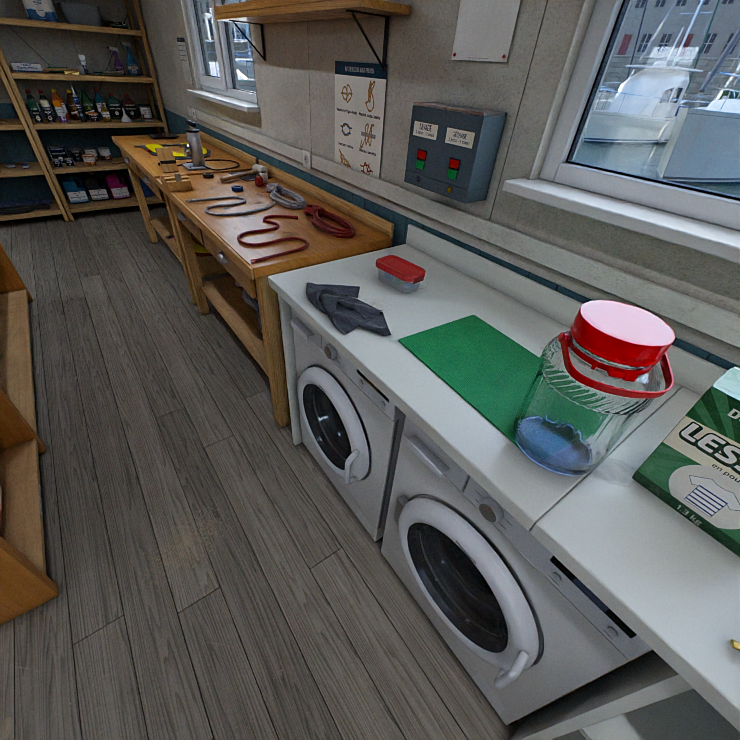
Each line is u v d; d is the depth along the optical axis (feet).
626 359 1.741
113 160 13.504
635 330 1.781
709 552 1.935
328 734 3.445
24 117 11.986
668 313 2.946
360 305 3.594
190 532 4.824
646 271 3.035
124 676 3.682
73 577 4.341
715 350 2.831
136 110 13.196
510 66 3.353
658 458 2.099
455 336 3.351
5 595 3.766
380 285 4.080
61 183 13.506
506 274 3.970
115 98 12.758
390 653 3.946
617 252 3.158
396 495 3.760
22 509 4.602
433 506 3.065
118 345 7.764
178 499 5.170
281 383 5.695
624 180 3.057
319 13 4.412
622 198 3.110
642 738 2.468
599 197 3.153
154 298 9.310
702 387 2.890
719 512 1.930
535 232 3.681
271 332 5.055
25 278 9.731
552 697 2.752
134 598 4.209
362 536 4.908
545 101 3.218
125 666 3.742
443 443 2.463
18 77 10.624
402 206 5.050
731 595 1.776
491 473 2.242
